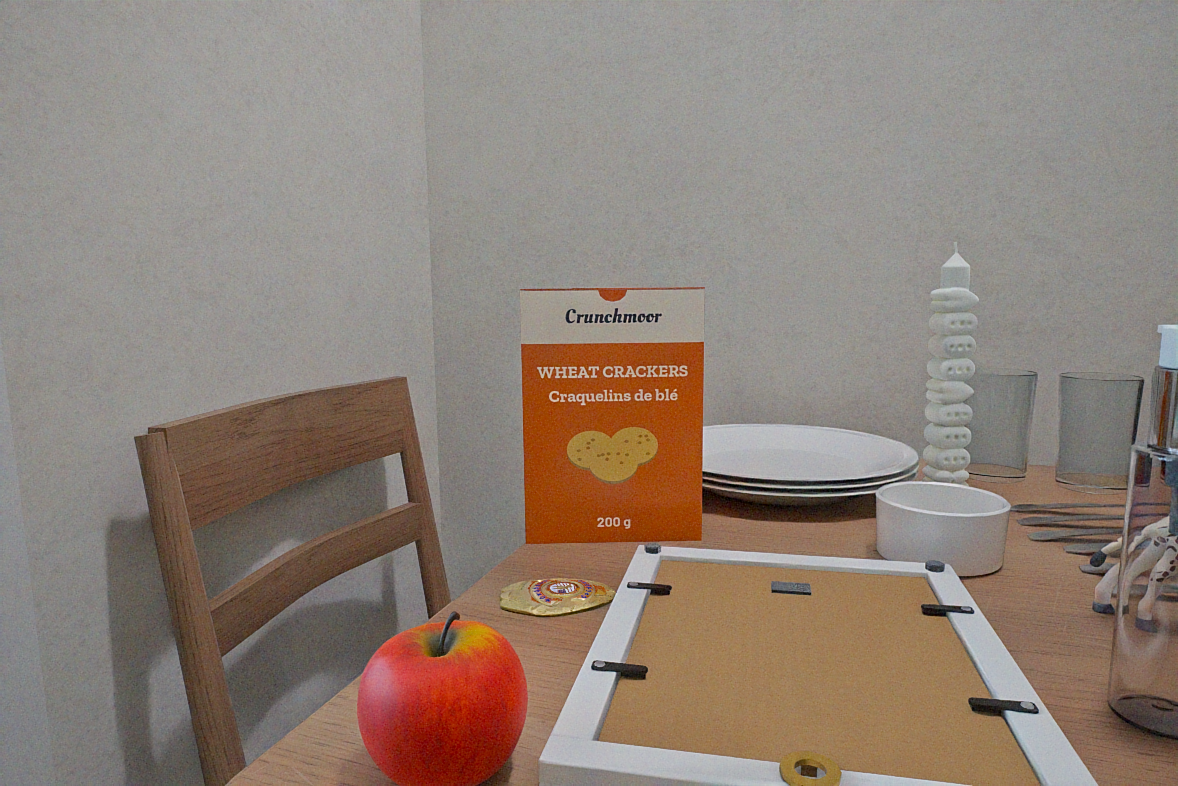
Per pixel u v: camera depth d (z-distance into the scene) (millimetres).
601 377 588
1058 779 289
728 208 940
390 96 970
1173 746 336
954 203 862
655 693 359
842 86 881
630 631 416
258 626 690
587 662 382
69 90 573
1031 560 561
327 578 802
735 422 975
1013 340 864
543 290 579
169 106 658
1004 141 839
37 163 553
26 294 549
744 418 971
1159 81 788
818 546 595
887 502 553
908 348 899
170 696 682
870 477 674
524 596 490
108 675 623
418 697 290
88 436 598
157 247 652
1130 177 807
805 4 881
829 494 648
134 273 632
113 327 615
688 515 607
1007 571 540
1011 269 854
